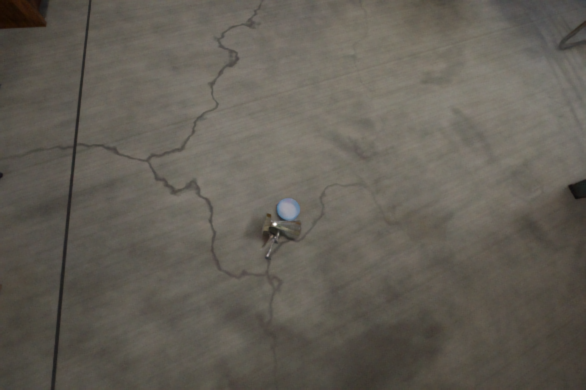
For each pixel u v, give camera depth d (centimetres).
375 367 61.0
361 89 89.2
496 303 68.6
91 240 64.9
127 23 89.9
